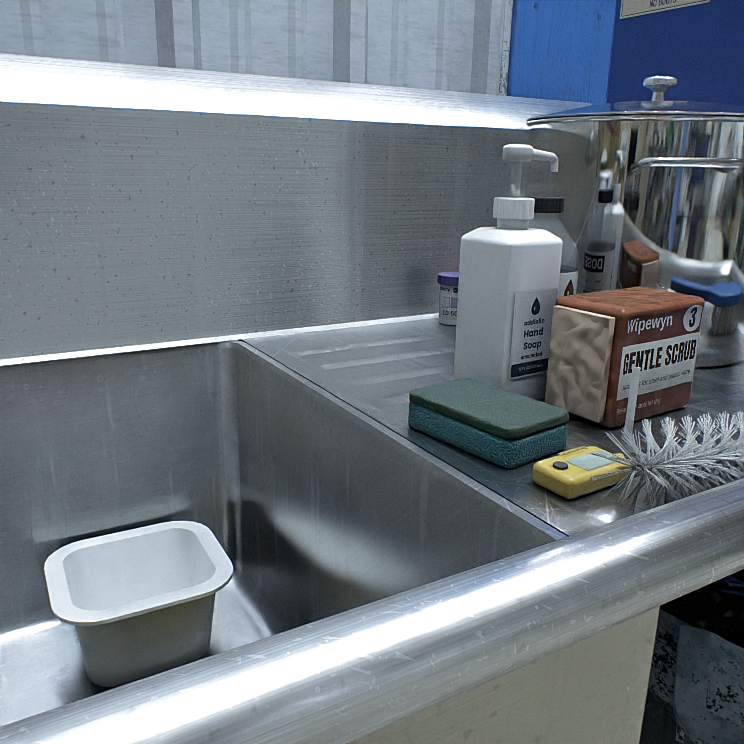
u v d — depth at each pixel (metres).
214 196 0.799
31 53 0.759
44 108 0.693
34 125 0.692
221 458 0.870
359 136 0.872
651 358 0.581
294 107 0.831
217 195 0.800
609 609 0.269
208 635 0.754
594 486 0.461
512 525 0.436
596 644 0.337
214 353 0.832
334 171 0.866
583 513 0.438
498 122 0.979
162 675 0.207
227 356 0.836
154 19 0.813
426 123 0.916
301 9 0.893
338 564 0.659
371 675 0.218
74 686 0.718
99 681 0.708
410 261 0.955
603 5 1.096
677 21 2.139
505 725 0.317
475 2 1.020
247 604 0.851
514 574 0.260
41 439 0.757
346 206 0.886
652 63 2.228
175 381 0.817
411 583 0.548
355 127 0.866
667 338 0.588
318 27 0.913
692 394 0.669
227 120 0.785
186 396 0.828
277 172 0.830
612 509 0.440
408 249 0.949
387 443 0.556
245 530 0.883
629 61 2.298
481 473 0.492
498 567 0.264
